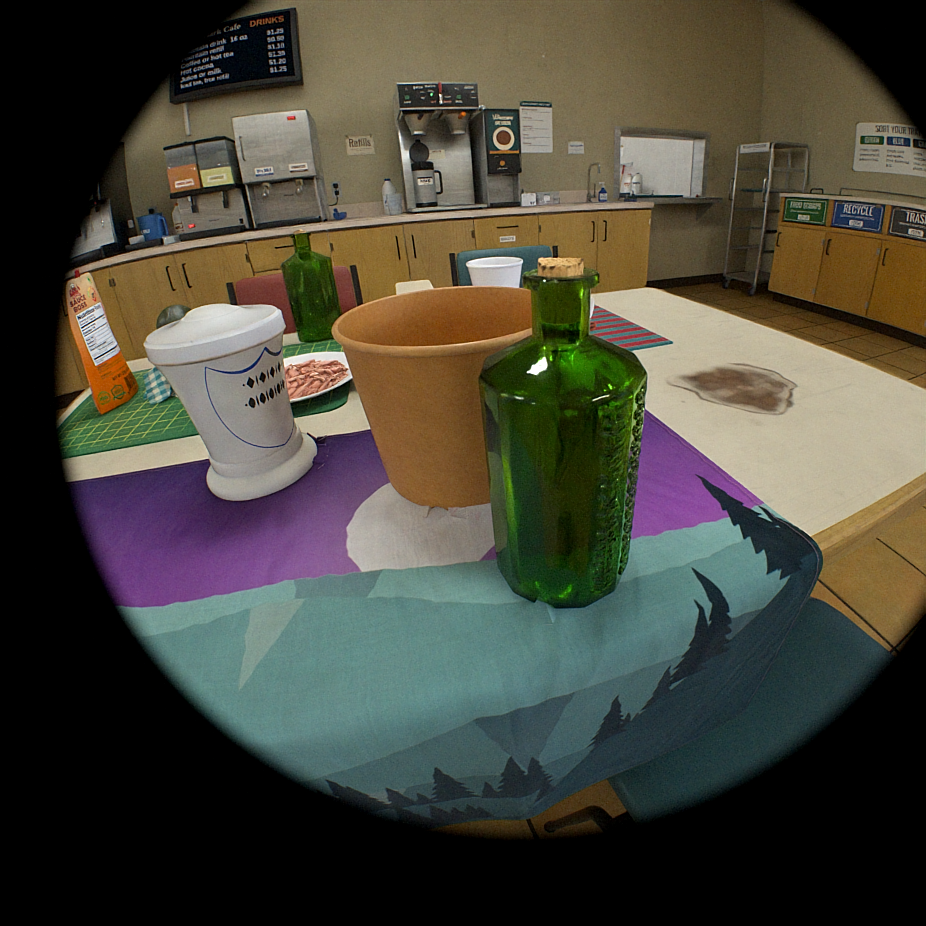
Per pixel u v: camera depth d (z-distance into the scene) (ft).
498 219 8.861
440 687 0.632
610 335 2.203
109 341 1.626
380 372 0.858
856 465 1.102
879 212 8.312
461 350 0.797
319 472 1.198
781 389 1.565
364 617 0.761
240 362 0.965
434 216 8.327
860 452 1.156
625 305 2.807
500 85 9.843
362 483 1.151
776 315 10.657
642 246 10.310
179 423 1.497
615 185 11.901
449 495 1.005
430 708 0.608
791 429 1.301
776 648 0.970
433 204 9.014
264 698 0.596
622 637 0.709
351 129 9.165
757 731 1.237
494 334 1.349
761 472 1.113
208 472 1.132
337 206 9.679
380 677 0.647
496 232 8.958
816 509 0.961
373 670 0.660
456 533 0.963
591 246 9.844
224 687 0.605
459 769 0.700
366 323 1.156
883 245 8.404
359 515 1.031
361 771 0.611
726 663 0.877
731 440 1.268
